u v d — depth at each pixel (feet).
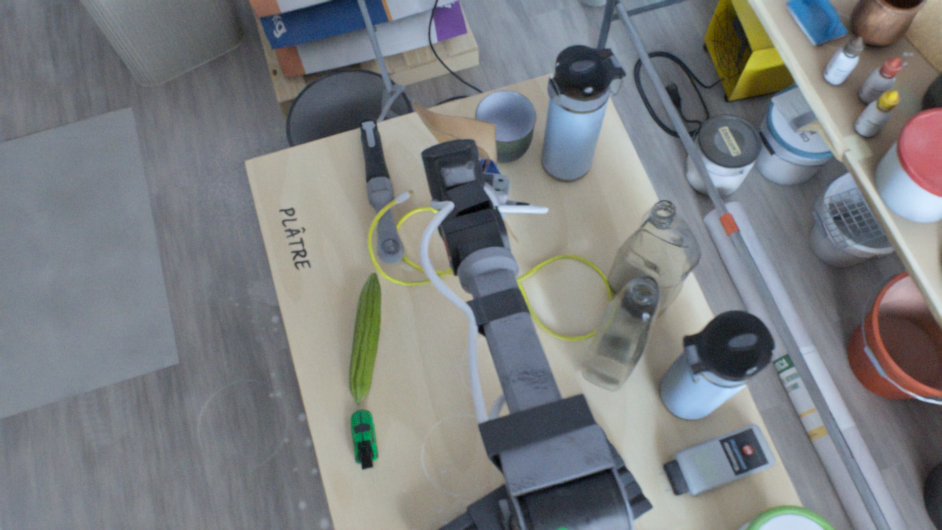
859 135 3.944
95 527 5.749
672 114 6.432
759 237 6.595
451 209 2.396
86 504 5.813
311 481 5.860
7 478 5.893
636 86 7.188
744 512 3.315
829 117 3.990
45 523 5.763
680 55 7.330
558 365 3.573
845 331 6.266
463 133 3.749
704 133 6.411
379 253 3.682
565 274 3.746
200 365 6.218
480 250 2.271
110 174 6.922
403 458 3.419
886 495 5.468
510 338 2.107
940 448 5.900
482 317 2.160
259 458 5.930
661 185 6.798
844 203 6.012
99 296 6.474
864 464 5.536
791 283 6.431
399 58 7.074
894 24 3.934
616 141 4.029
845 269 6.474
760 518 2.998
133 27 6.564
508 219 3.863
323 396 3.530
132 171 6.932
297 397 6.109
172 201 6.792
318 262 3.785
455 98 7.151
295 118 6.169
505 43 7.406
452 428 3.467
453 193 2.421
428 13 6.729
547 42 7.405
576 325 3.646
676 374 3.149
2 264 6.596
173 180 6.873
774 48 6.391
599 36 7.129
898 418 5.992
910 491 5.781
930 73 4.086
